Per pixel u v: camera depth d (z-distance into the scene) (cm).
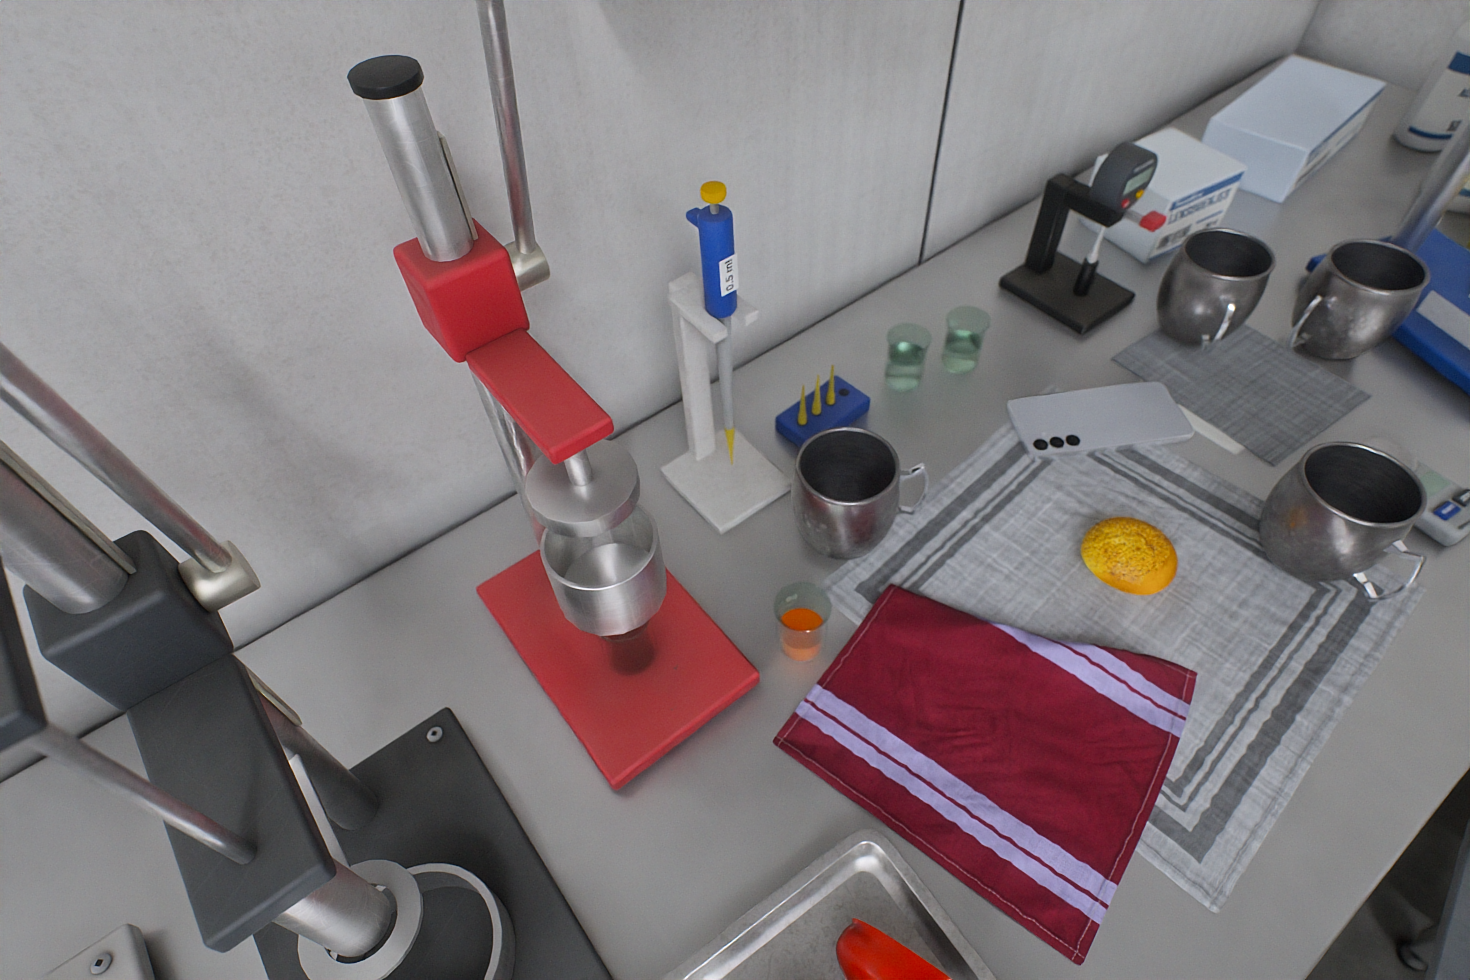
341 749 65.8
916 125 87.1
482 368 48.6
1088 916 56.5
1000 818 60.6
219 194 50.8
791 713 66.2
